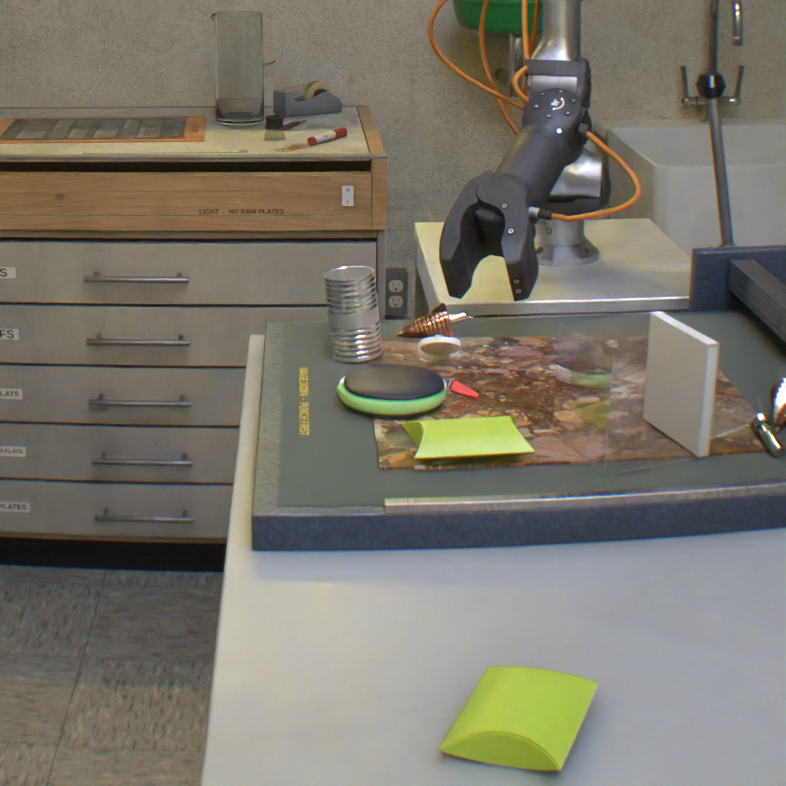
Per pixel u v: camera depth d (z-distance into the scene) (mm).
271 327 1483
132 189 2639
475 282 1644
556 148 1506
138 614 2610
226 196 2632
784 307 1289
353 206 2623
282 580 969
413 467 1090
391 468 1091
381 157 2609
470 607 916
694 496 997
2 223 2660
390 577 968
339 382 1245
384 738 755
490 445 1085
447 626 890
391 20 3261
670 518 1000
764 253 1477
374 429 1174
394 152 3299
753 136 3129
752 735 720
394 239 3325
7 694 2294
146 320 2670
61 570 2799
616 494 1002
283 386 1296
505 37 3106
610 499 1000
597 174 1697
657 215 2701
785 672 786
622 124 3185
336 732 764
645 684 793
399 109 3286
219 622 908
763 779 675
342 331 1354
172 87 3305
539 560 982
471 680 817
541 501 1003
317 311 2652
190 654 2452
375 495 1042
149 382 2686
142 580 2758
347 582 963
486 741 720
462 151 3291
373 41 3269
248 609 925
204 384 2681
